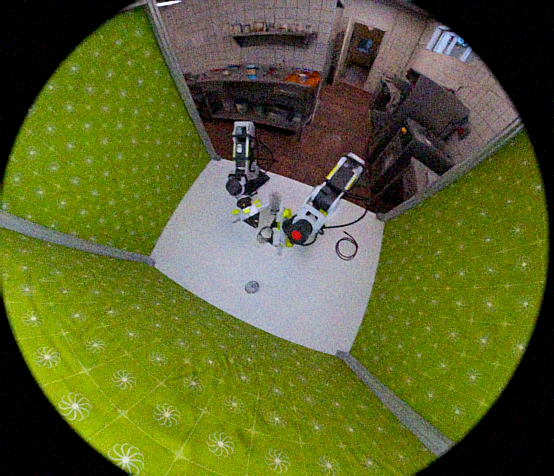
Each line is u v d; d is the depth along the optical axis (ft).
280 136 6.790
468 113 1.642
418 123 3.233
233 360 1.129
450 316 0.780
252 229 2.733
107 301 0.837
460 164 0.917
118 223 1.692
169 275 2.477
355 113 7.881
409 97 2.652
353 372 1.519
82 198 1.013
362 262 2.523
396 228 2.276
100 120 0.806
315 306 2.319
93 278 0.920
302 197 2.928
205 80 4.478
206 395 0.610
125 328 0.743
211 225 2.767
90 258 1.140
